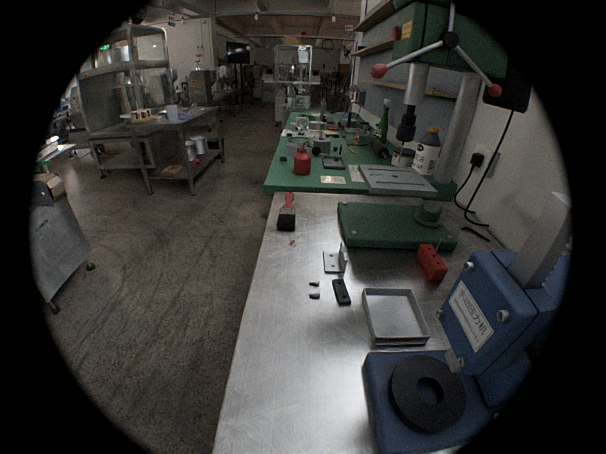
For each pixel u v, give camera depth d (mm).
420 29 378
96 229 1991
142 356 1106
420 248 562
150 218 2176
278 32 10886
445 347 383
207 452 796
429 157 883
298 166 988
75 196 2521
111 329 1209
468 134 820
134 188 2713
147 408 905
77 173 3135
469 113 486
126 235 1939
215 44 7658
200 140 3095
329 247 604
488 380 275
